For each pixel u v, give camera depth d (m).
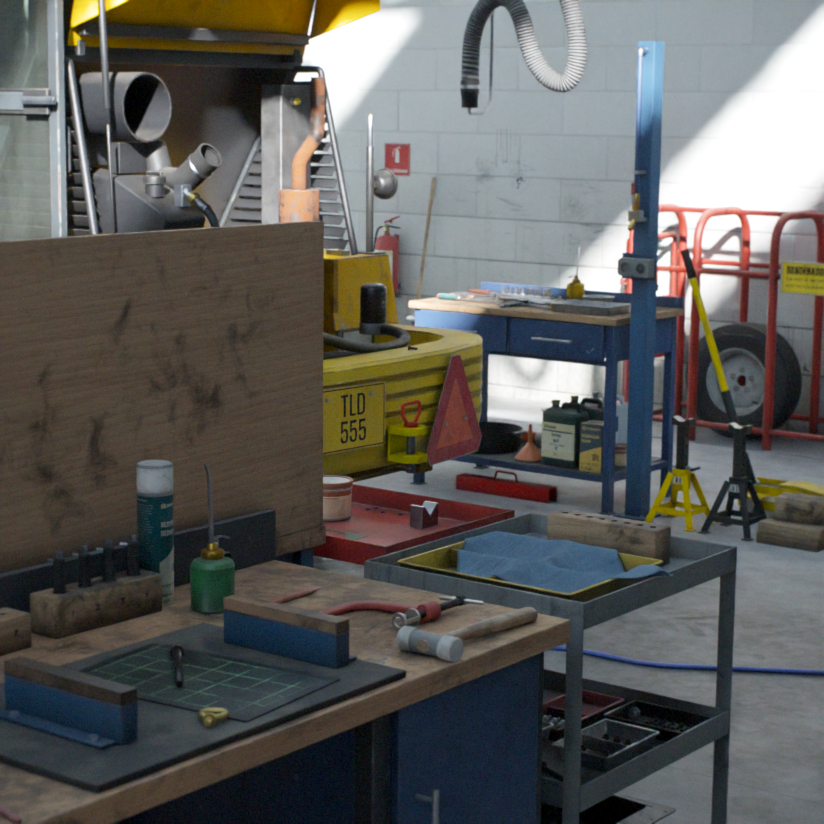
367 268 7.128
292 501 3.776
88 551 3.346
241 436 3.635
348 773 3.028
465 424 6.562
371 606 3.323
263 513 3.649
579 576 3.582
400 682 2.917
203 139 7.020
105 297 3.314
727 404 8.168
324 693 2.819
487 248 11.351
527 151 11.094
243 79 6.970
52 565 3.227
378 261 7.183
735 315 10.395
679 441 7.910
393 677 2.914
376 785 2.951
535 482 8.824
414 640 3.056
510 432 8.581
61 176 6.015
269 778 3.137
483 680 3.127
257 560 3.649
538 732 3.315
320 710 2.778
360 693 2.852
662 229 10.608
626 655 6.050
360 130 11.835
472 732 3.117
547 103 10.970
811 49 9.936
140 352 3.396
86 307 3.281
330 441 5.966
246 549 3.621
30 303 3.179
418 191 11.614
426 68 11.465
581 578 3.575
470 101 8.227
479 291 8.842
